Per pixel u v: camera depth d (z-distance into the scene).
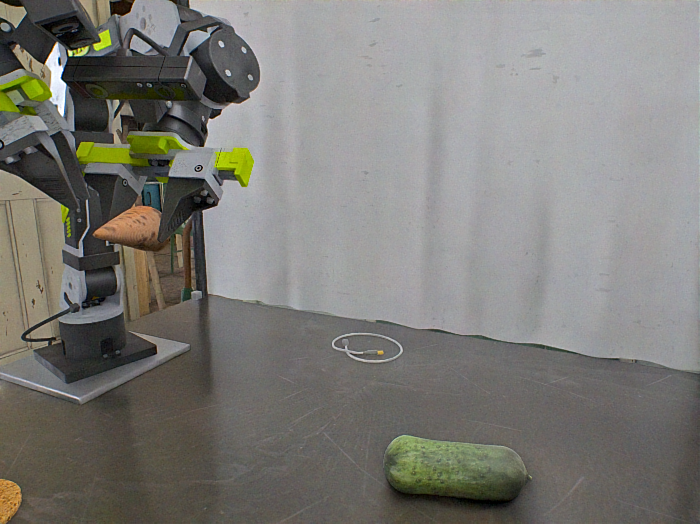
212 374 0.719
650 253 0.743
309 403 0.634
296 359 0.775
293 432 0.565
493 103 0.799
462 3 0.786
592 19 0.712
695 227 0.701
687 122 0.690
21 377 0.681
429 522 0.425
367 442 0.546
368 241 0.941
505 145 0.801
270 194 1.016
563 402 0.641
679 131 0.697
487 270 0.860
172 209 0.419
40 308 2.034
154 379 0.701
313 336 0.879
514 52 0.766
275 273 1.054
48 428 0.571
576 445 0.543
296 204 0.989
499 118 0.800
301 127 0.950
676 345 0.742
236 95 0.441
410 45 0.831
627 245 0.748
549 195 0.791
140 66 0.391
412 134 0.859
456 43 0.804
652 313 0.761
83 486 0.469
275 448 0.534
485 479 0.433
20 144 0.310
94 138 0.643
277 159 0.996
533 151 0.780
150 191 5.576
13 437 0.552
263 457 0.517
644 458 0.520
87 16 0.370
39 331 2.040
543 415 0.607
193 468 0.498
